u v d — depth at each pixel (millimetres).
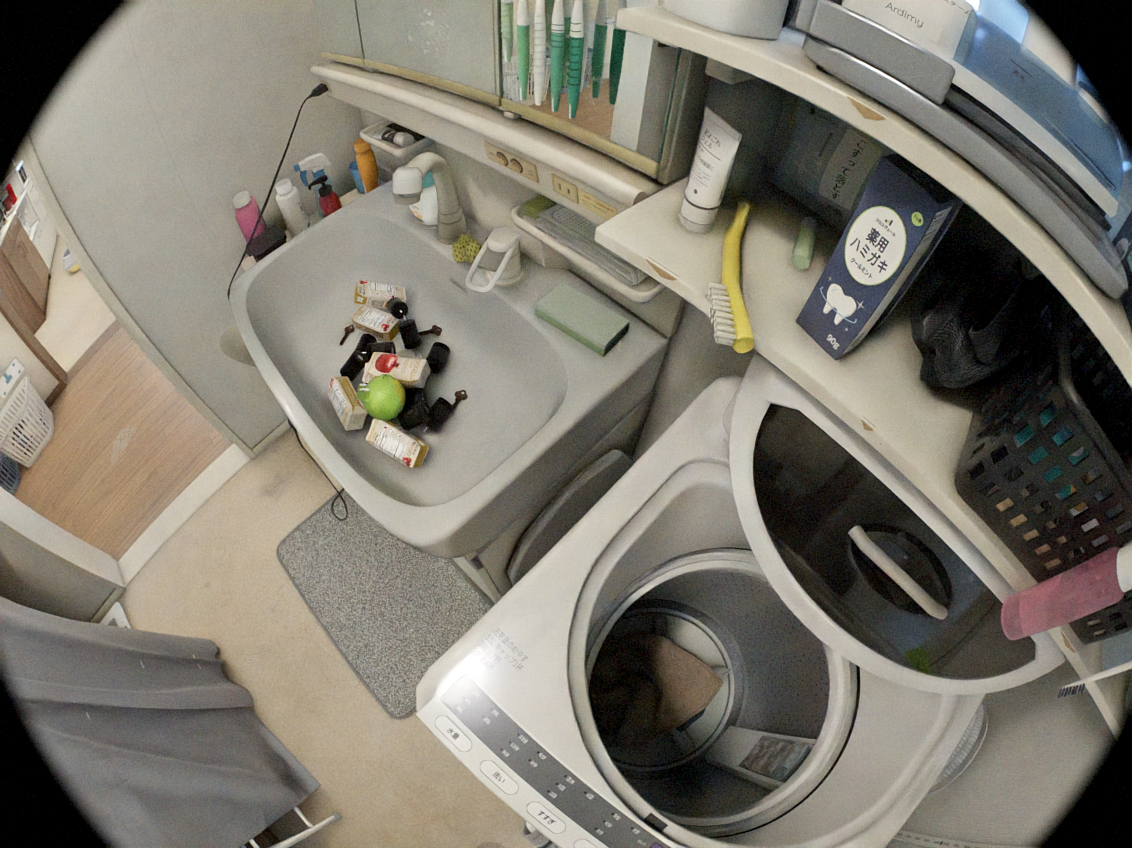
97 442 1453
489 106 505
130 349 1705
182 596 1220
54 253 2247
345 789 1012
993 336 238
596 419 749
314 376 867
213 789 654
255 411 1379
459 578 1344
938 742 356
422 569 1350
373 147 1072
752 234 385
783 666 767
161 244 786
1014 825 240
